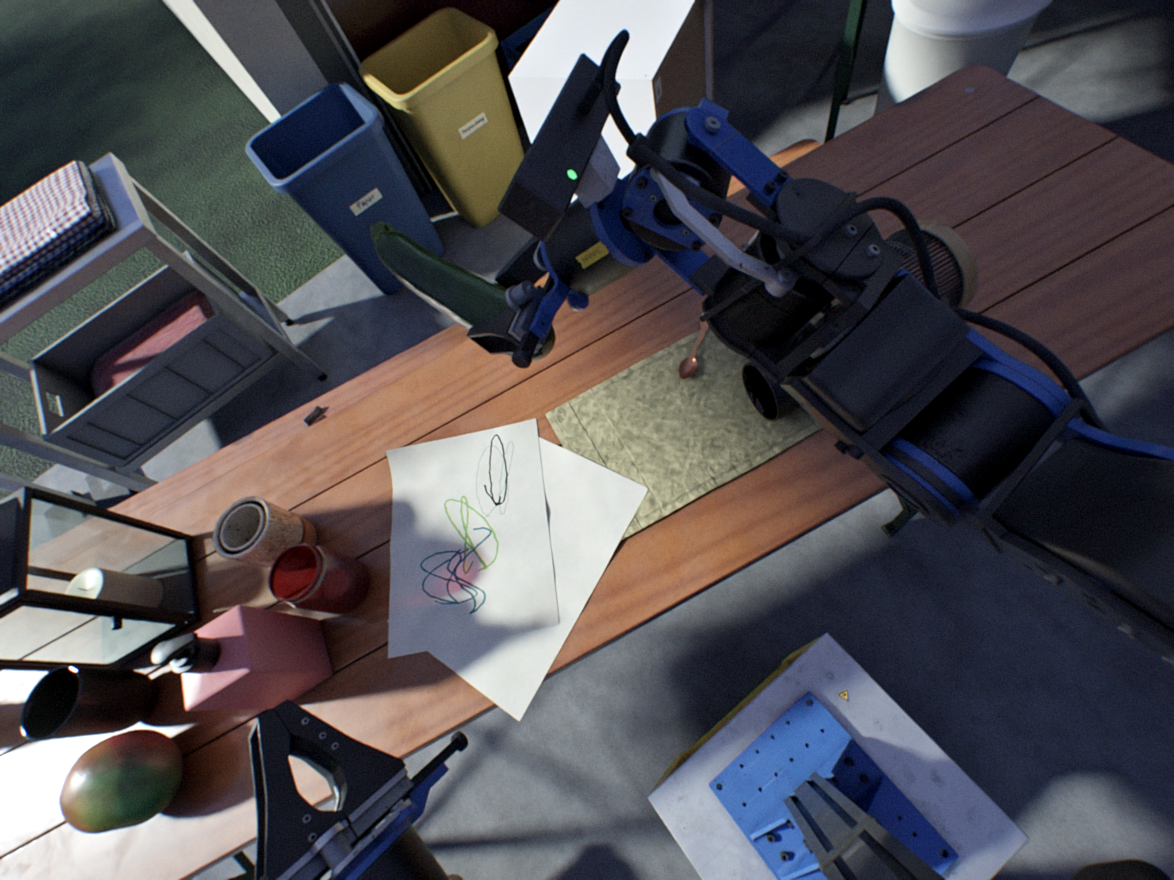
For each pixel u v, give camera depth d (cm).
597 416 69.3
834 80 198.7
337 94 172.9
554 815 117.9
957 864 65.3
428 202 222.9
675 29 111.7
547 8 205.7
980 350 27.0
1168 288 59.9
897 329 26.0
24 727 57.1
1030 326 61.7
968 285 56.1
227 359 165.2
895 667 115.3
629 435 67.0
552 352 76.0
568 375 73.6
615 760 119.8
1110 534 20.6
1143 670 105.7
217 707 53.9
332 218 168.8
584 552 62.1
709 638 126.2
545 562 62.6
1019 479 25.0
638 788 116.5
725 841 71.4
